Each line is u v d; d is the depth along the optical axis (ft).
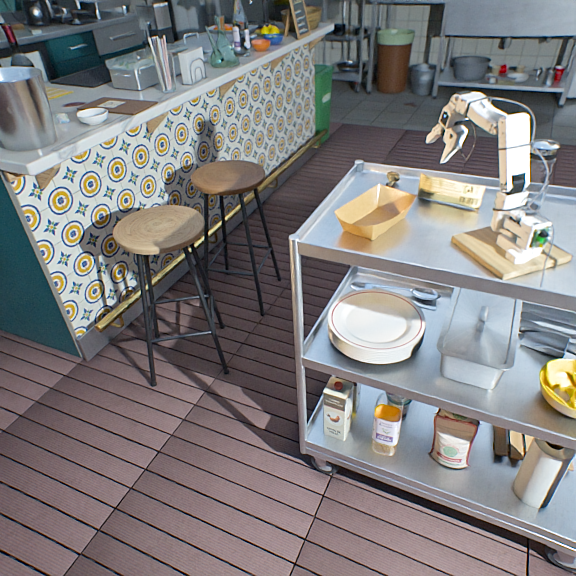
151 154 7.114
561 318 4.597
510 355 3.773
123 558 4.683
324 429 5.012
